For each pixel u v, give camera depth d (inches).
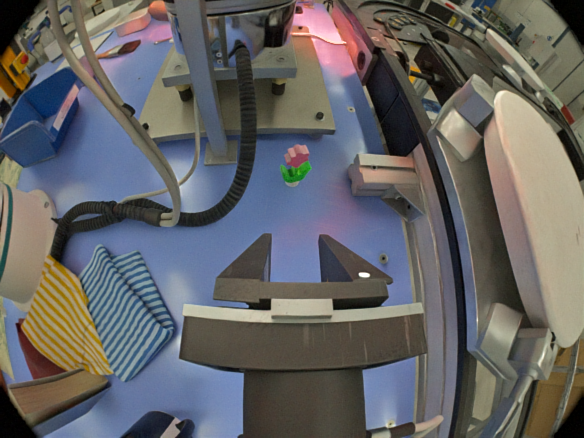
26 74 11.96
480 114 6.53
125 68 14.77
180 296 10.42
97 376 7.56
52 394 3.68
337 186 13.21
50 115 11.93
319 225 12.39
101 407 7.22
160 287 10.39
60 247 8.94
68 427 5.45
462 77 15.22
